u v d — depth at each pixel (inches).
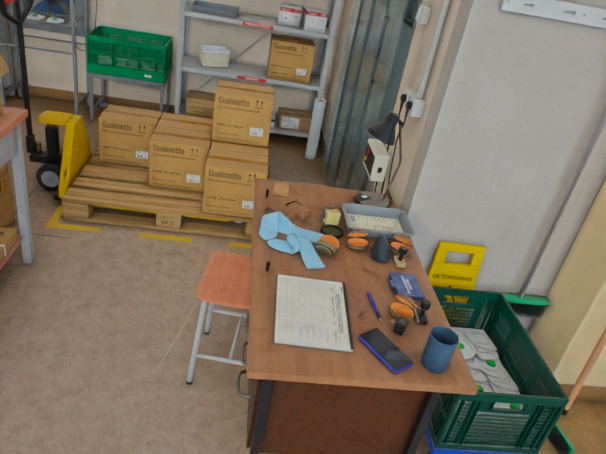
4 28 168.25
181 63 164.68
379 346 55.81
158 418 78.81
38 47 175.26
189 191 129.88
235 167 117.55
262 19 167.31
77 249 111.44
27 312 93.19
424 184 85.20
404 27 112.63
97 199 119.38
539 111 79.95
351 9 160.17
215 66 171.20
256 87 131.48
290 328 56.14
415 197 86.33
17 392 78.66
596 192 87.82
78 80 181.47
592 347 90.77
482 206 87.94
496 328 91.15
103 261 109.37
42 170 126.83
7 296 95.82
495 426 73.65
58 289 99.70
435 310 63.82
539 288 97.67
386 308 62.55
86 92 183.71
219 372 88.55
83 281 102.88
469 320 93.77
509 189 86.57
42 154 127.87
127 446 74.02
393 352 55.36
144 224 122.50
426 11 87.99
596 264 86.02
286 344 54.33
